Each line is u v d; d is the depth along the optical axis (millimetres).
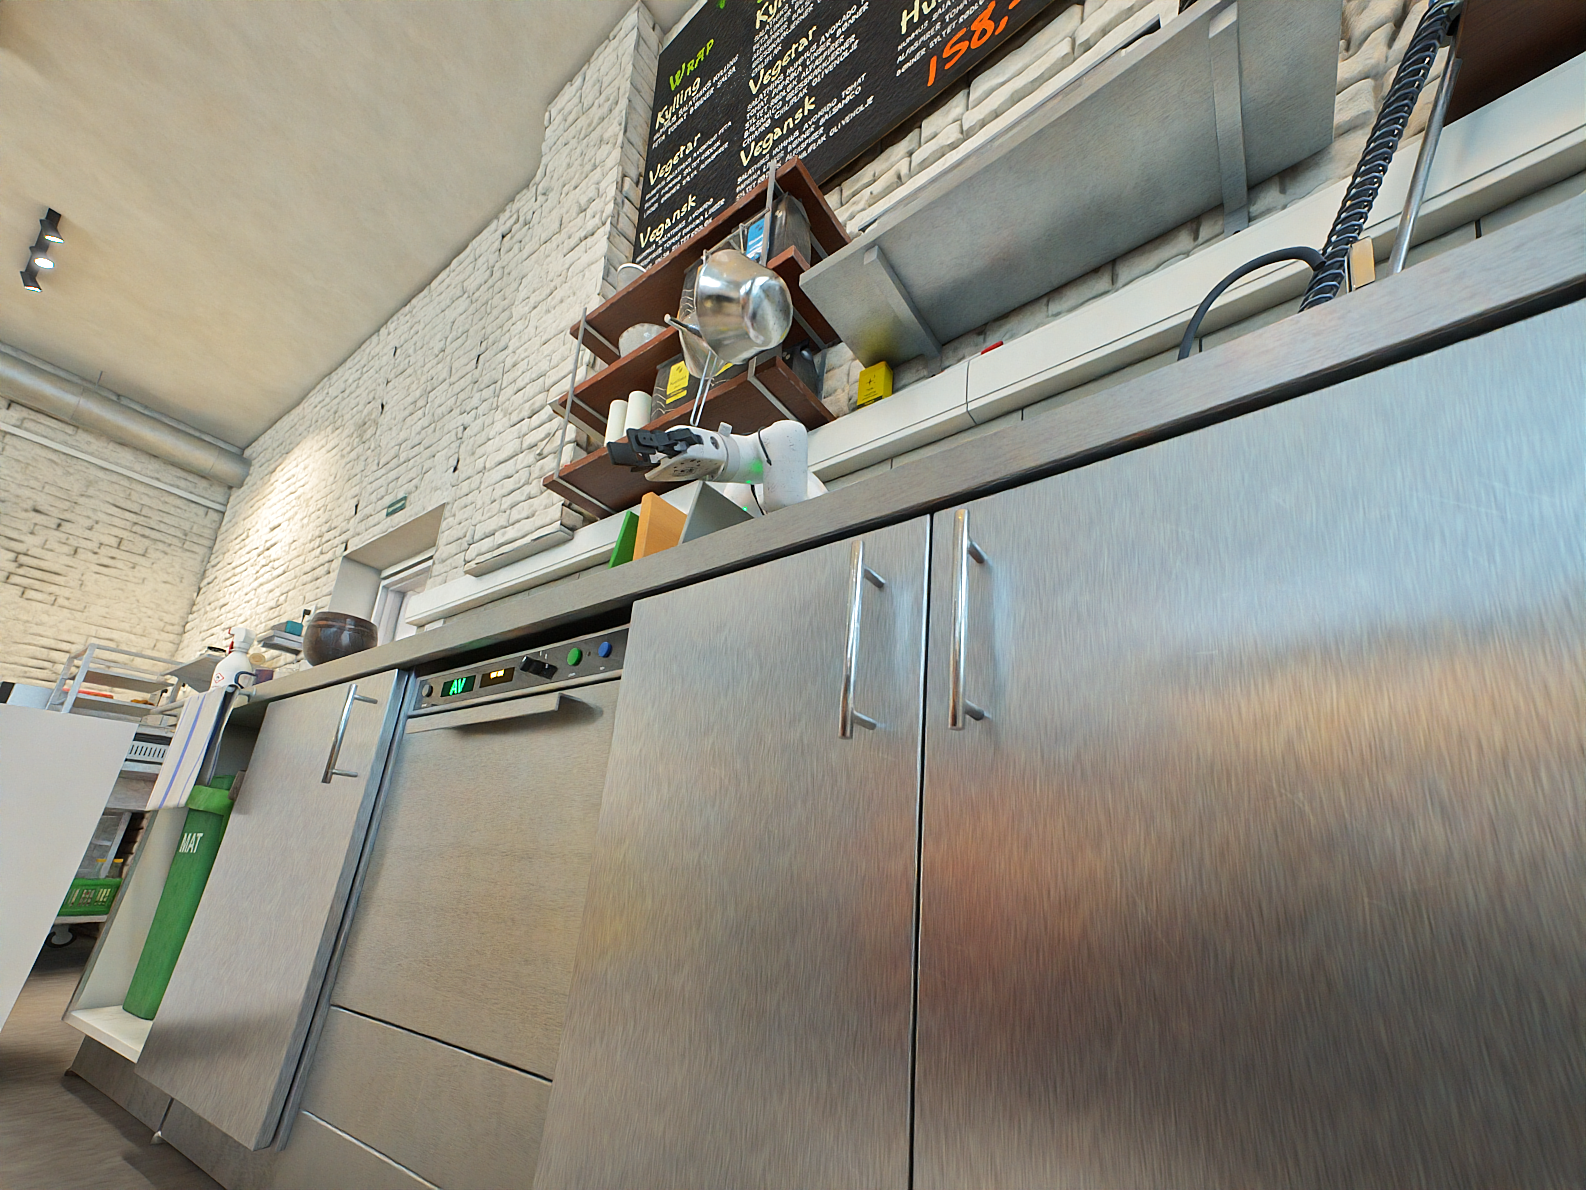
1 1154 1345
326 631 1520
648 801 695
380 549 3643
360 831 1111
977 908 461
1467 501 368
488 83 3048
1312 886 361
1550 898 318
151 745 3437
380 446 3866
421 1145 823
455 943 891
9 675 4844
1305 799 372
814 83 2019
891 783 527
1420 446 386
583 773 822
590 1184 608
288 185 3603
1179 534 445
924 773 512
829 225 1753
